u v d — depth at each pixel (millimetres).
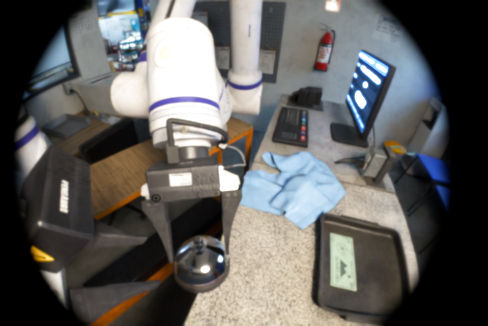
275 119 1141
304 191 620
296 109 1222
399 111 2135
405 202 1858
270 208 619
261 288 434
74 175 114
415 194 1948
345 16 1785
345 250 502
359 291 416
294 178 656
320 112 1247
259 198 650
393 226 563
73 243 91
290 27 2035
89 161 1042
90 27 1540
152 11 2279
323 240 530
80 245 94
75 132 1364
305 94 1253
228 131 1099
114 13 5569
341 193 667
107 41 9250
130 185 745
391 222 576
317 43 2043
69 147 1225
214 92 253
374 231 543
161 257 1166
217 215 1455
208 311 393
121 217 1674
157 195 172
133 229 1585
